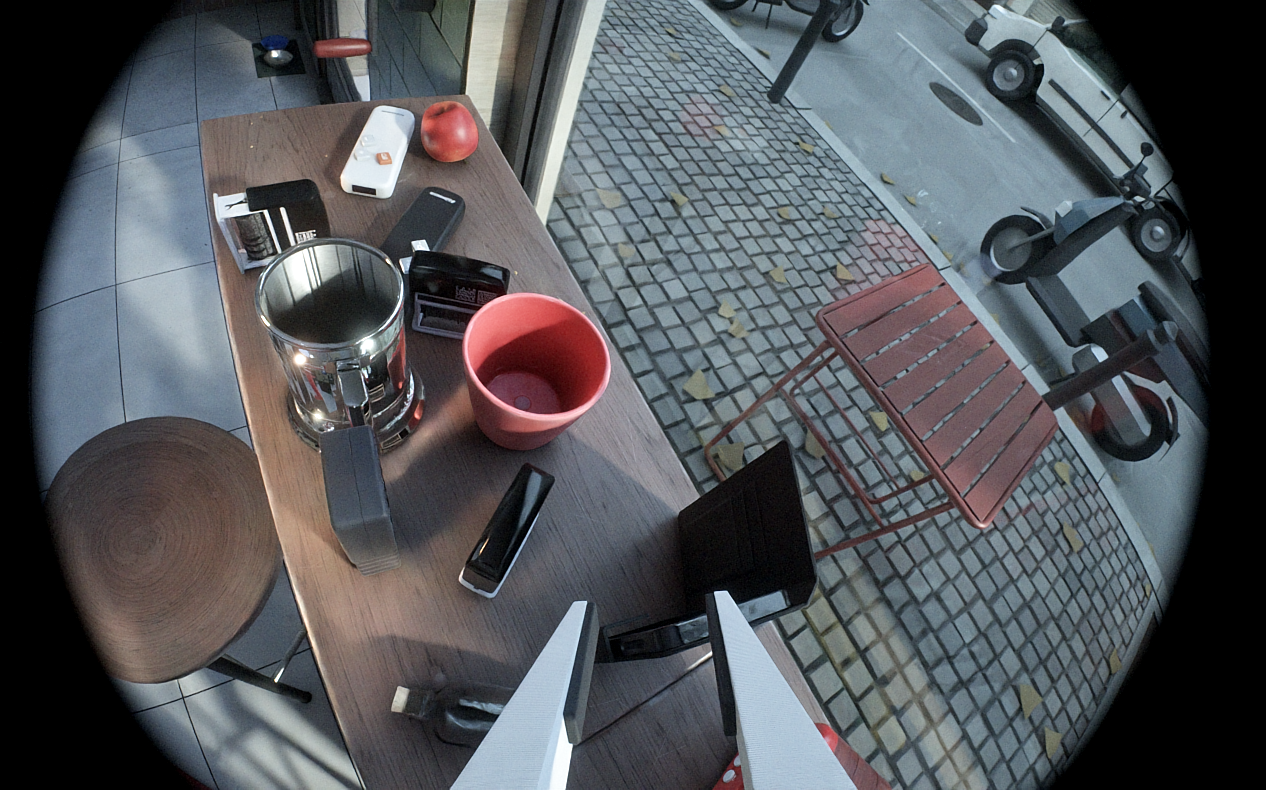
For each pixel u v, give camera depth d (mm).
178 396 1251
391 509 372
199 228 1505
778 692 75
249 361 390
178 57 1846
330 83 1932
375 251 309
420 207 497
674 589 408
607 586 393
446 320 466
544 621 366
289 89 1931
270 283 287
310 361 281
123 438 562
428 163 558
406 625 337
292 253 294
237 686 997
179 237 1468
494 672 340
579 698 84
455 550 372
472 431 421
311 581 331
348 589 336
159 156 1585
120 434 563
